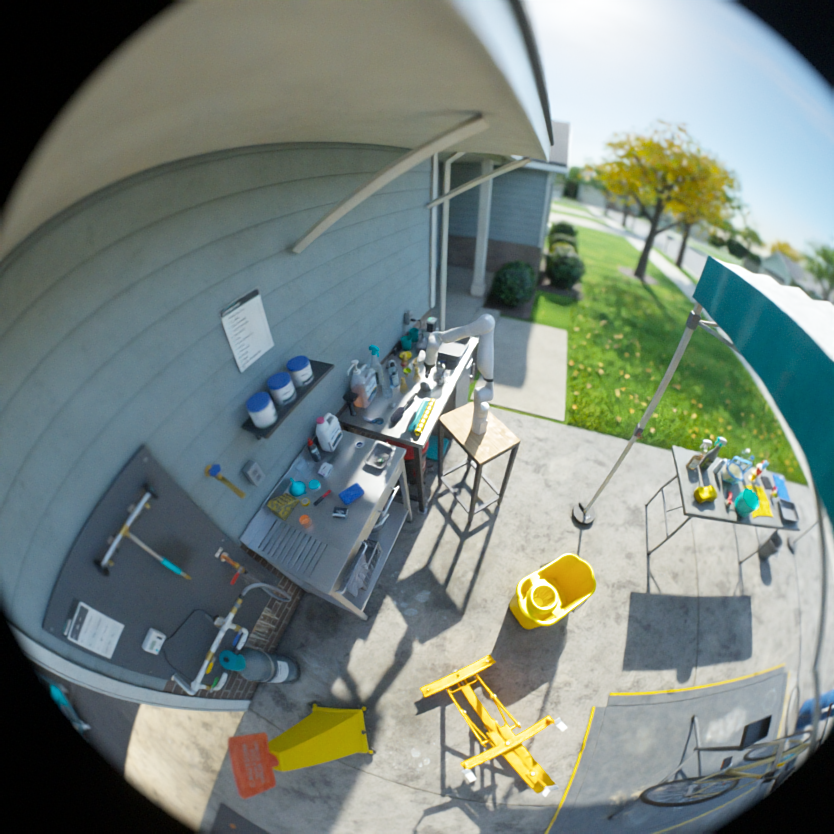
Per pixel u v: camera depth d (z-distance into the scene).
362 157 1.300
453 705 1.302
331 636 1.581
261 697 1.120
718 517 1.497
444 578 1.979
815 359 0.379
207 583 0.918
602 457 2.852
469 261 6.346
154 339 0.635
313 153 0.980
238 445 1.123
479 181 1.994
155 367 0.660
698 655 1.324
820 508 0.312
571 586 1.788
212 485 0.990
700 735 0.756
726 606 1.568
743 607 1.505
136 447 0.618
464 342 2.634
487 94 0.446
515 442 1.912
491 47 0.193
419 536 2.217
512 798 0.730
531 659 1.538
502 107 0.546
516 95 0.392
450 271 6.214
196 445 0.894
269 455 1.335
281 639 1.490
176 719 0.659
